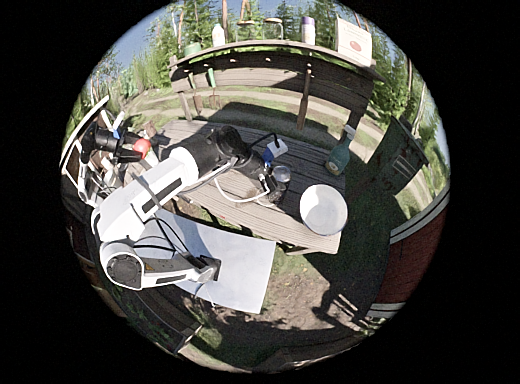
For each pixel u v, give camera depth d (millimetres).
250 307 284
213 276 348
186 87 623
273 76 444
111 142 151
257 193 538
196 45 308
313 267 958
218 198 530
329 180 563
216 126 848
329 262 959
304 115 503
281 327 547
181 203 1392
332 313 539
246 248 427
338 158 491
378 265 732
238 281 351
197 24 1762
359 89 297
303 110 484
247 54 376
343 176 573
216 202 520
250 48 4458
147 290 552
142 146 242
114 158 155
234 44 274
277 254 1076
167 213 501
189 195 539
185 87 624
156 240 418
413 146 168
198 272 233
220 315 659
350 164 1636
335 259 965
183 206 1375
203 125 867
